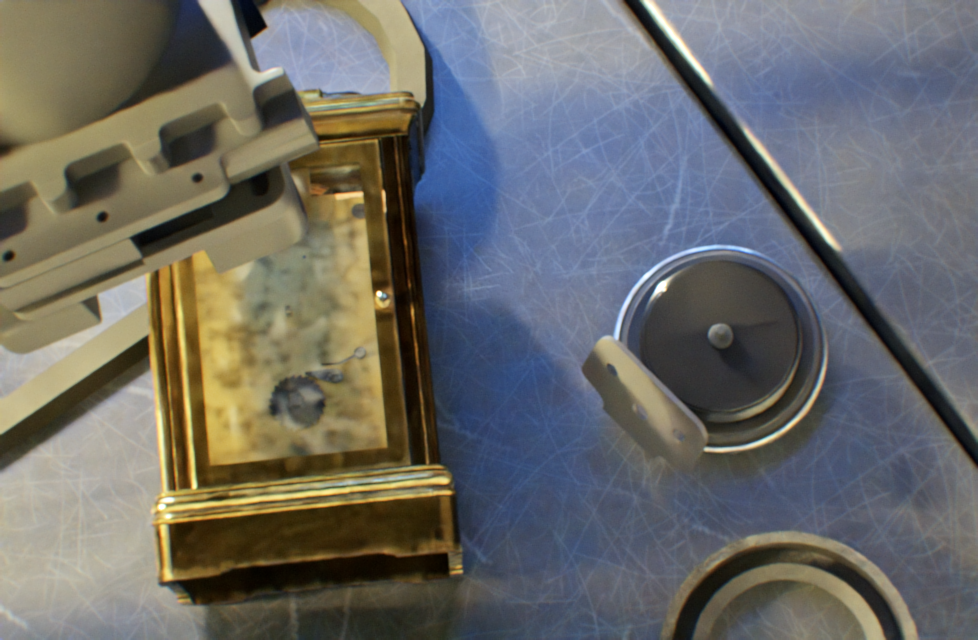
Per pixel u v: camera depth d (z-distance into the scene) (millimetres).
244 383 661
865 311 734
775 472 708
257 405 660
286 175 503
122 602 698
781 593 698
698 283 704
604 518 705
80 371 709
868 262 727
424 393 643
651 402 685
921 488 707
